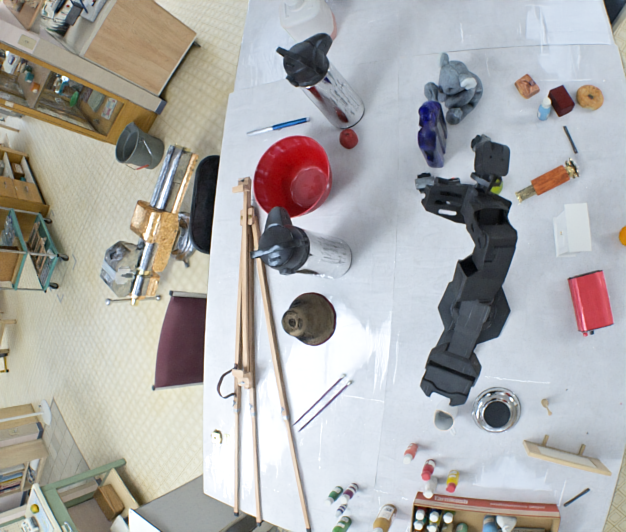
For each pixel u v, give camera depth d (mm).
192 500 1664
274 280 1307
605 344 810
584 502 771
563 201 895
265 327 1309
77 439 3186
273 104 1379
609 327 809
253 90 1433
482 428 927
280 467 1236
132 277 2216
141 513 1455
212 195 1542
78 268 3274
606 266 827
